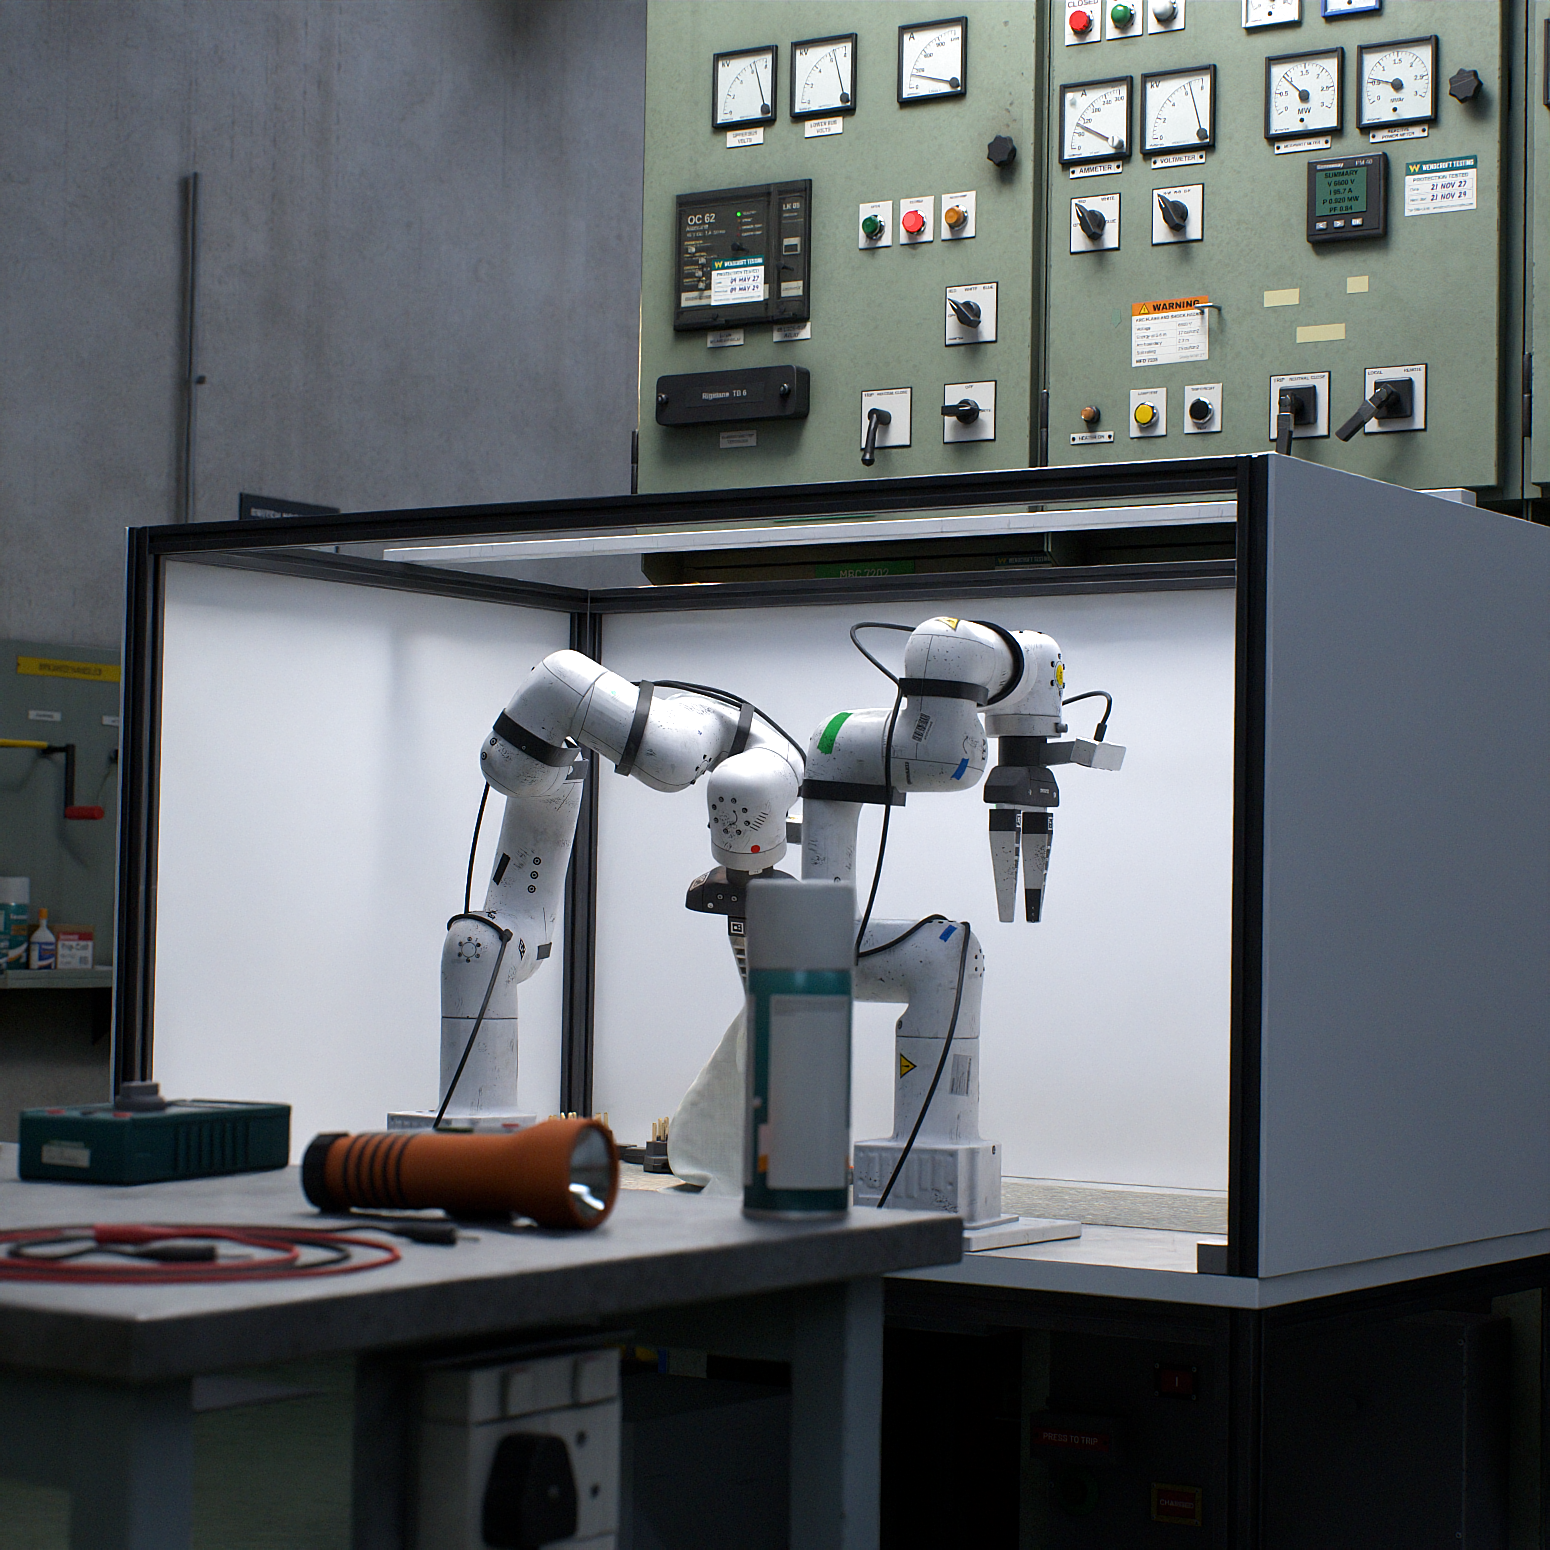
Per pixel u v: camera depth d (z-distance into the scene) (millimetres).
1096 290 4110
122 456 7298
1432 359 3864
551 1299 1735
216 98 7546
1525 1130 3407
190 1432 1569
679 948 4282
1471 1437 3791
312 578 3954
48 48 7130
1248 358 3993
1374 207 3897
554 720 3529
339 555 3958
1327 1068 3032
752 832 3485
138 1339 1494
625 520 3342
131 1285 1611
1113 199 4100
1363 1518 3840
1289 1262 2965
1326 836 3034
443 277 8188
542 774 3530
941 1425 5084
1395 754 3157
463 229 8252
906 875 4100
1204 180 4035
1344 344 3925
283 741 3921
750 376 4345
